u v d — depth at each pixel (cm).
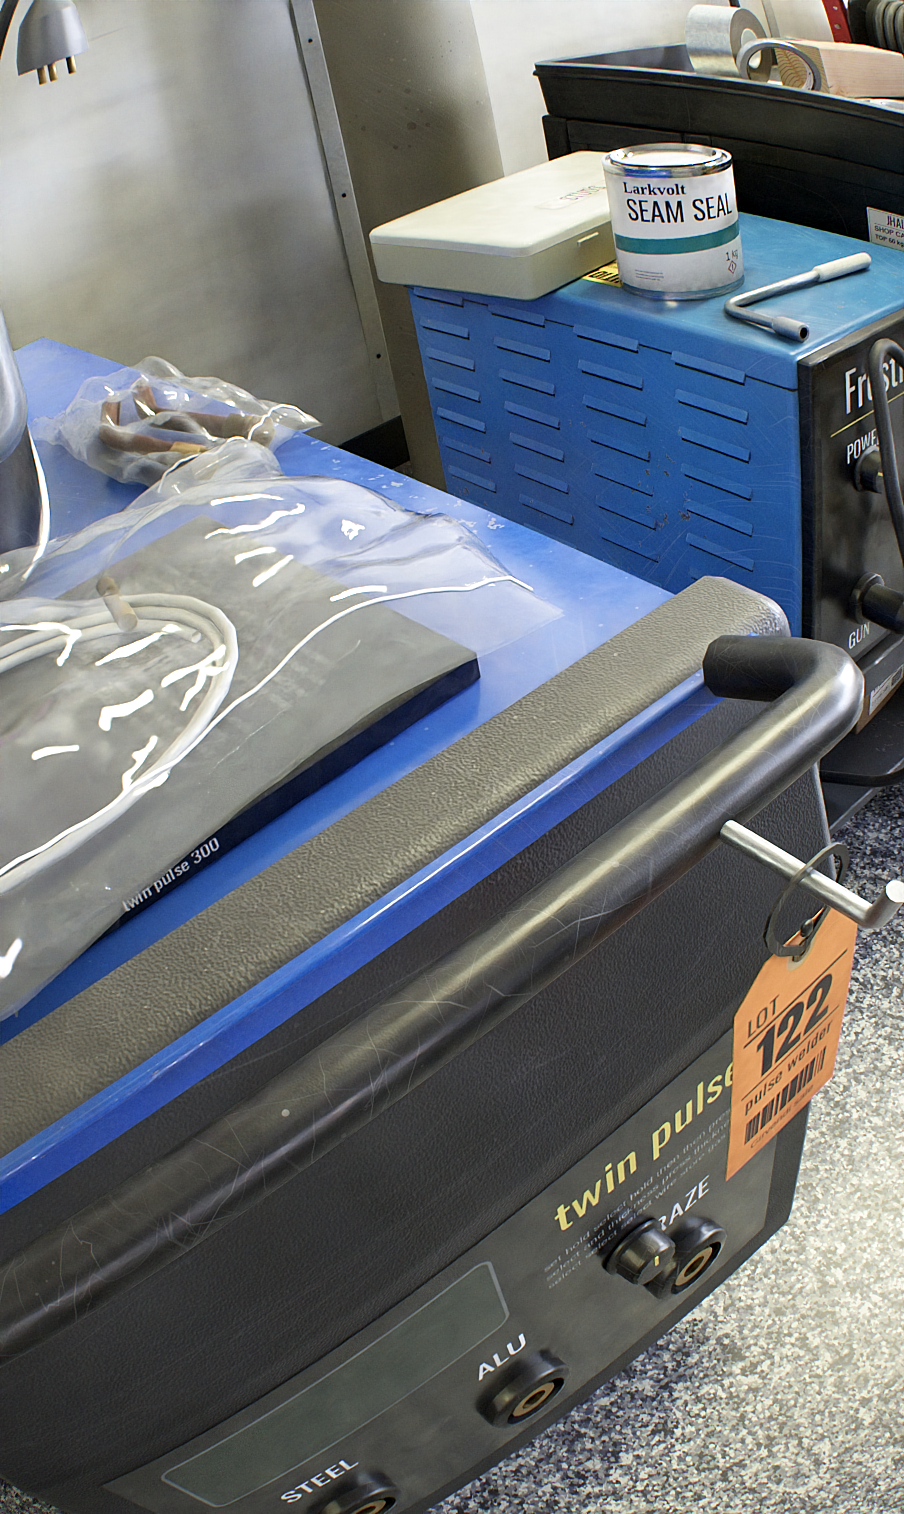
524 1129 47.8
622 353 96.0
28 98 132.0
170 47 141.2
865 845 124.5
